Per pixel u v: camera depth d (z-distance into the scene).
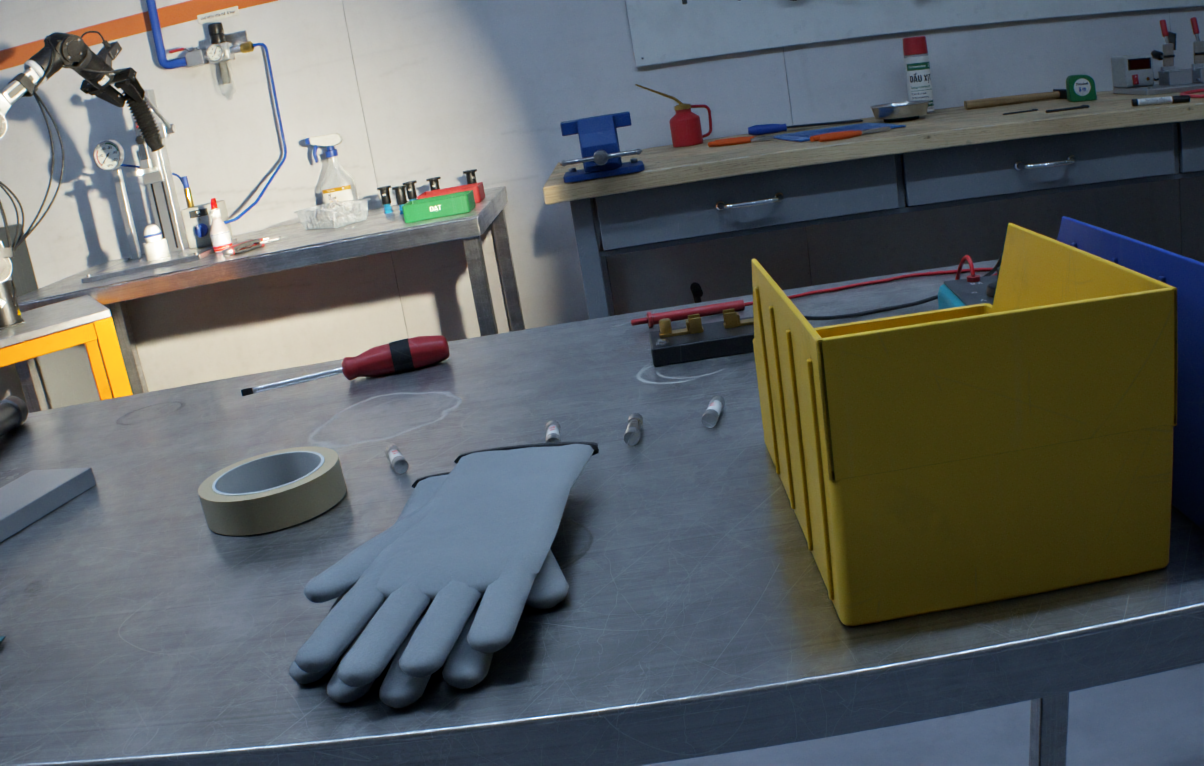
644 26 2.703
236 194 2.844
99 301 2.271
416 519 0.558
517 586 0.468
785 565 0.494
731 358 0.849
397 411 0.855
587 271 2.271
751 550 0.515
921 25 2.700
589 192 2.163
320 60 2.738
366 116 2.786
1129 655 0.401
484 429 0.772
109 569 0.618
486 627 0.434
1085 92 2.463
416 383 0.933
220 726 0.428
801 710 0.406
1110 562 0.422
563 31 2.724
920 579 0.423
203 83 2.750
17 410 1.025
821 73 2.760
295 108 2.776
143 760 0.411
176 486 0.757
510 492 0.571
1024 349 0.394
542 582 0.495
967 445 0.406
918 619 0.427
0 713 0.459
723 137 2.787
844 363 0.395
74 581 0.607
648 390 0.801
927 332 0.392
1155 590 0.411
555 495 0.563
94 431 0.962
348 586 0.501
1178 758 1.479
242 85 2.754
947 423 0.403
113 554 0.641
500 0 2.698
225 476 0.686
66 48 2.001
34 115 2.764
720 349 0.855
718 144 2.495
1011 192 2.219
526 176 2.840
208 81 2.749
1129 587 0.417
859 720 0.408
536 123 2.797
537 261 2.910
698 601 0.475
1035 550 0.420
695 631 0.449
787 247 2.903
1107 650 0.400
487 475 0.604
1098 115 2.113
